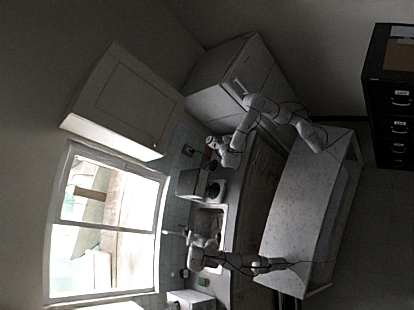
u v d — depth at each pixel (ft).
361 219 7.255
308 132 3.893
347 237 7.218
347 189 6.824
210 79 2.675
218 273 4.160
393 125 4.579
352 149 7.428
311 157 4.801
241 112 3.818
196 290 4.142
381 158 6.504
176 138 3.257
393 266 7.150
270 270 3.923
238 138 2.588
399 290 7.096
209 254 2.493
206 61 2.740
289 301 6.357
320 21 3.051
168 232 3.108
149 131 1.902
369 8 2.780
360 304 7.068
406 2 2.586
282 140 5.524
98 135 1.005
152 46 1.373
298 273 4.621
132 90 1.191
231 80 2.807
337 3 2.583
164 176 3.271
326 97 6.084
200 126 3.979
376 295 7.089
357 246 7.197
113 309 1.583
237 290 4.590
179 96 2.296
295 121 3.641
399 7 2.736
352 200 6.934
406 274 7.131
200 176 3.403
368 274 7.134
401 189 7.320
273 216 4.709
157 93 1.735
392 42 3.110
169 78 2.256
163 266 3.415
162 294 3.312
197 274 4.170
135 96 1.299
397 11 2.851
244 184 4.412
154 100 1.738
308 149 4.816
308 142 4.264
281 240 4.671
